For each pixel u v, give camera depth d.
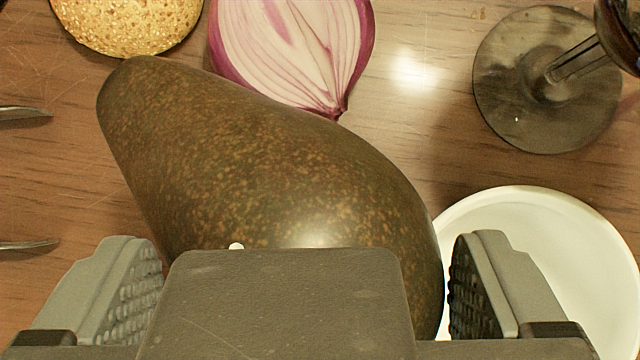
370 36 0.277
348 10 0.268
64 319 0.129
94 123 0.324
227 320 0.080
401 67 0.324
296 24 0.285
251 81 0.268
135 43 0.302
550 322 0.124
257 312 0.081
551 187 0.322
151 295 0.168
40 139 0.324
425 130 0.323
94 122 0.324
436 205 0.322
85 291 0.138
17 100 0.325
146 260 0.164
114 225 0.323
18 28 0.326
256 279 0.088
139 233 0.322
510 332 0.125
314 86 0.283
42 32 0.326
